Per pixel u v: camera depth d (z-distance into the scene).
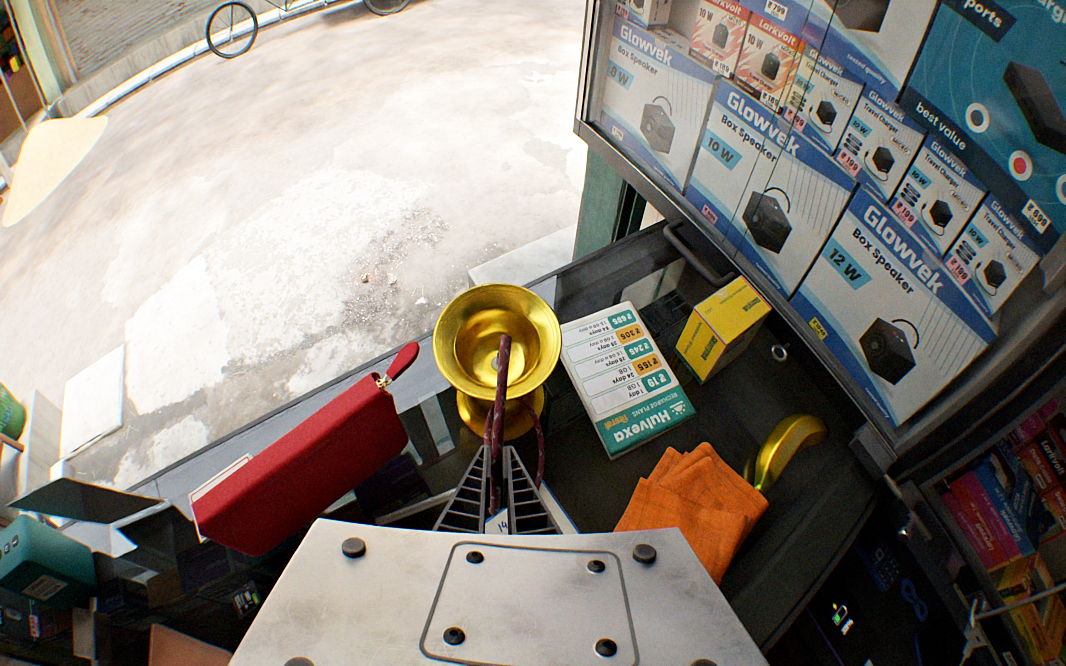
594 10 0.528
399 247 2.212
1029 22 0.134
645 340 0.479
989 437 0.246
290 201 2.393
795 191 0.415
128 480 1.303
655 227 0.601
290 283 2.024
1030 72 0.151
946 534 0.301
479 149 2.756
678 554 0.096
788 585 0.333
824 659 0.404
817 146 0.374
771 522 0.370
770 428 0.431
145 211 2.333
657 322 0.504
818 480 0.395
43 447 1.113
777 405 0.448
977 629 0.290
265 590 0.299
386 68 3.524
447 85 3.307
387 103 3.111
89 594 0.230
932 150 0.264
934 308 0.305
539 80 3.445
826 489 0.389
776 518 0.373
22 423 1.026
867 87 0.297
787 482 0.395
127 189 2.503
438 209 2.399
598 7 0.519
